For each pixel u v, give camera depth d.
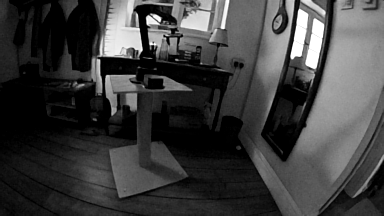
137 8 0.575
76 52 1.226
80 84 1.281
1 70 0.869
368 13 0.268
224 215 0.757
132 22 1.293
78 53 1.226
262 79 1.370
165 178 0.972
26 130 0.941
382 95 0.290
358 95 0.408
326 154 0.569
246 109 1.669
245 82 1.622
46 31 1.049
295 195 0.715
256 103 1.453
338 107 0.531
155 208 0.739
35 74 1.069
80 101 1.233
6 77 0.990
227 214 0.765
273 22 1.114
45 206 0.467
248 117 1.596
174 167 1.098
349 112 0.459
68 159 0.875
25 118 1.101
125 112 1.278
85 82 1.405
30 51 1.158
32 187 0.515
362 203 0.652
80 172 0.813
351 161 0.424
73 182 0.714
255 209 0.805
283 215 0.735
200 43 1.422
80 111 1.252
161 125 1.408
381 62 0.265
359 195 0.765
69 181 0.707
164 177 0.979
